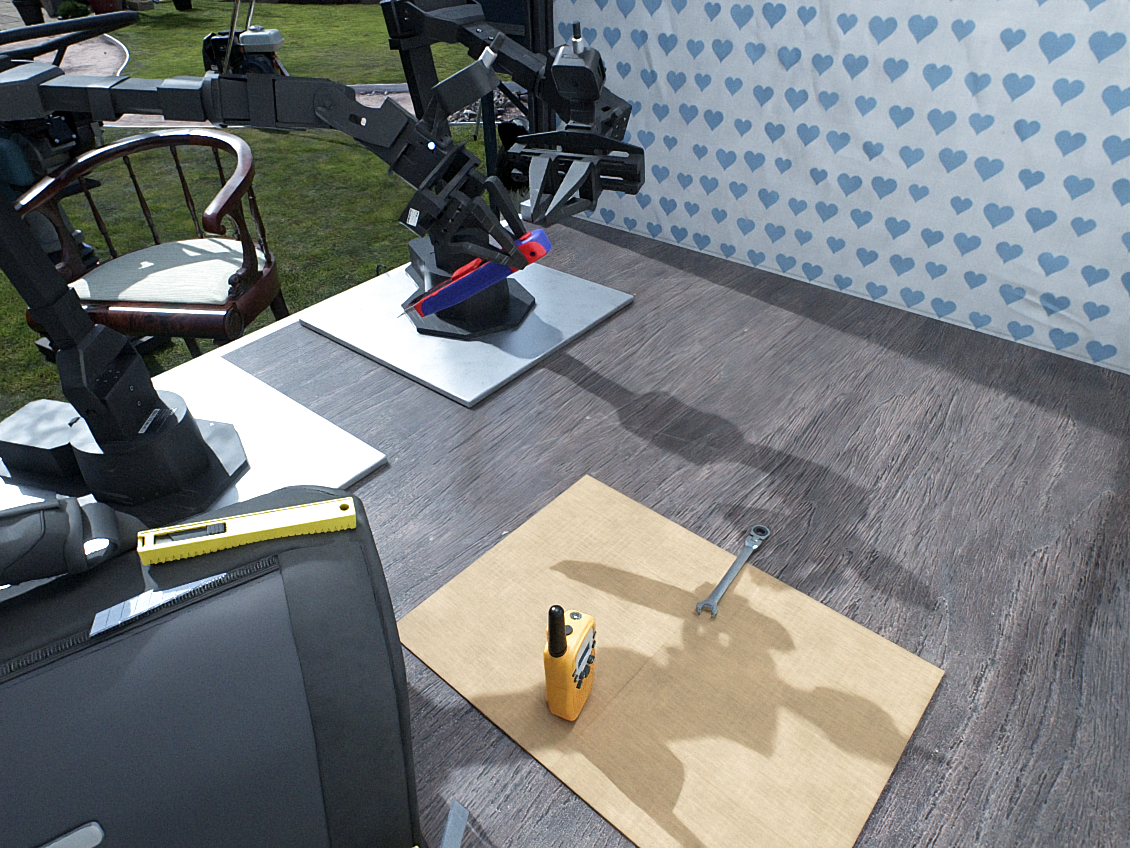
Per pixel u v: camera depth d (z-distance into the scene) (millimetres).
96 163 1907
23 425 861
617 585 731
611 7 1256
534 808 560
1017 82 947
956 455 892
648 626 690
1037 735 600
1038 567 746
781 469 876
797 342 1113
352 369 1071
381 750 417
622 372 1053
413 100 1017
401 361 1065
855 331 1138
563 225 1503
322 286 2880
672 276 1304
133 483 796
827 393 1003
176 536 391
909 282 1164
